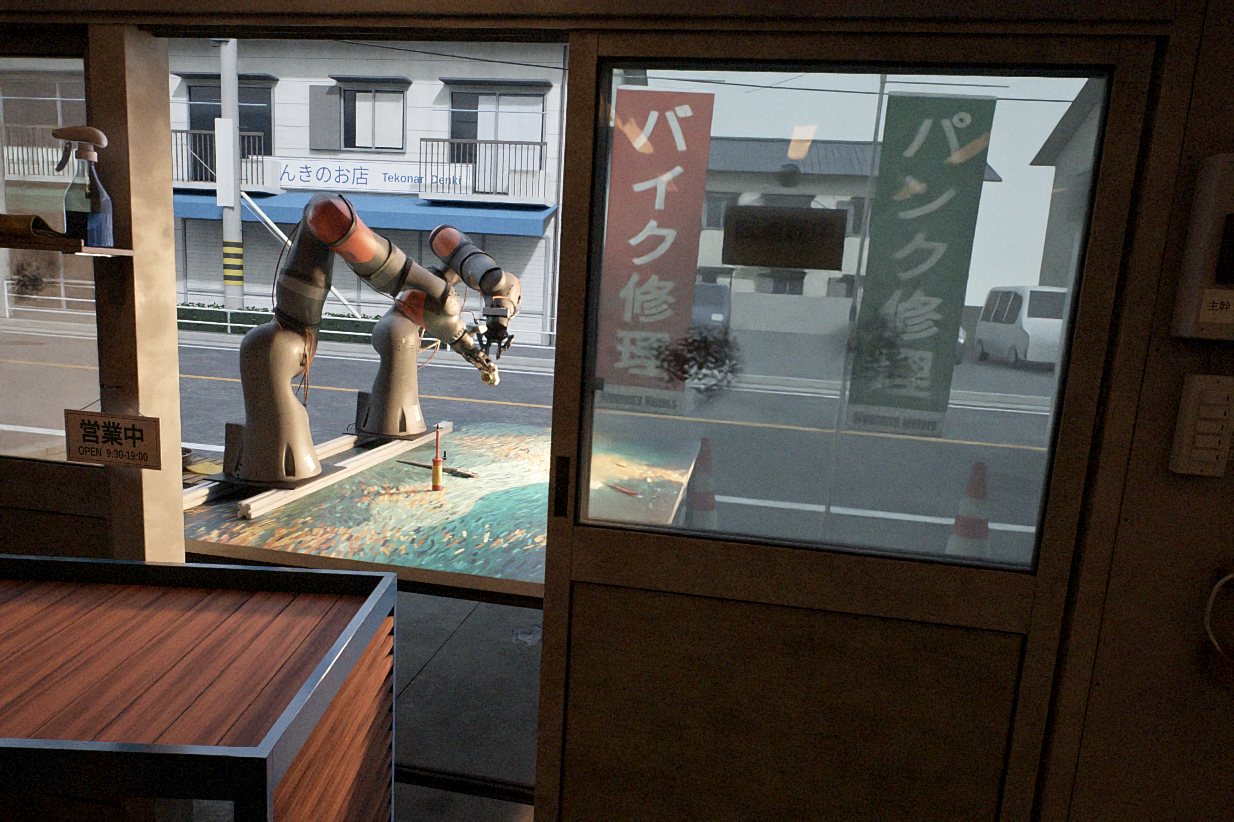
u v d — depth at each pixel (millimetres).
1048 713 1451
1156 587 1345
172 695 1137
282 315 2244
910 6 1257
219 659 1248
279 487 2178
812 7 1281
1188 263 1240
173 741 1028
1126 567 1348
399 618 3186
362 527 2018
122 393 1614
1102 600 1366
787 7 1287
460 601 3390
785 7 1287
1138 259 1275
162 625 1353
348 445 2888
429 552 1866
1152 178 1254
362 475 2533
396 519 2101
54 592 1458
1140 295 1283
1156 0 1202
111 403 1622
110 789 941
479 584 1744
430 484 2474
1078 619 1377
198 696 1141
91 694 1127
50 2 1491
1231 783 1375
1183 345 1281
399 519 2102
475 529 2057
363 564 1787
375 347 2977
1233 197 1182
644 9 1323
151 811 1767
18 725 1043
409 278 2299
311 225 2104
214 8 1442
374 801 1486
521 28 1414
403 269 2287
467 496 2364
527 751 2337
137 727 1054
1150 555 1339
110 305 1588
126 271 1570
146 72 1558
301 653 1284
